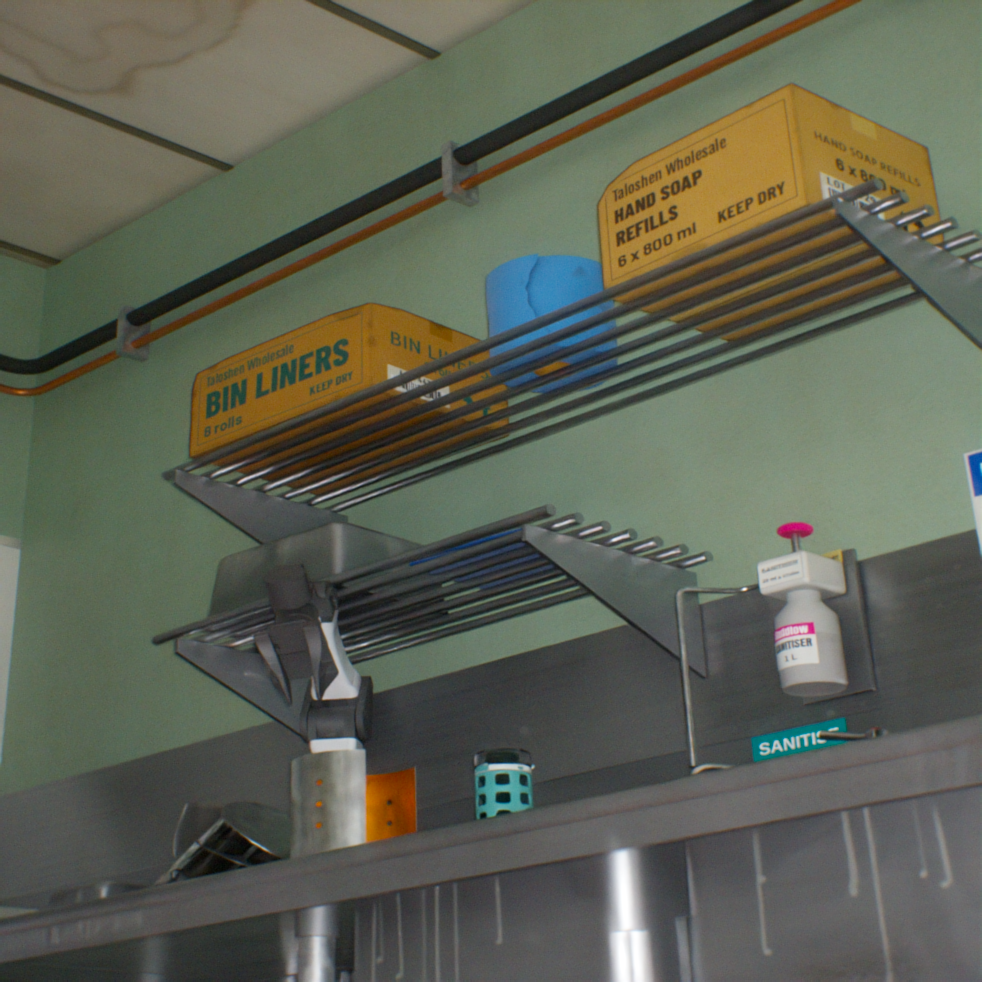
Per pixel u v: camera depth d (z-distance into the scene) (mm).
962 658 2603
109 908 2473
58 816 3896
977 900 1737
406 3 3746
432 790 3200
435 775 3207
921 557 2704
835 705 2716
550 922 2064
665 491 3076
